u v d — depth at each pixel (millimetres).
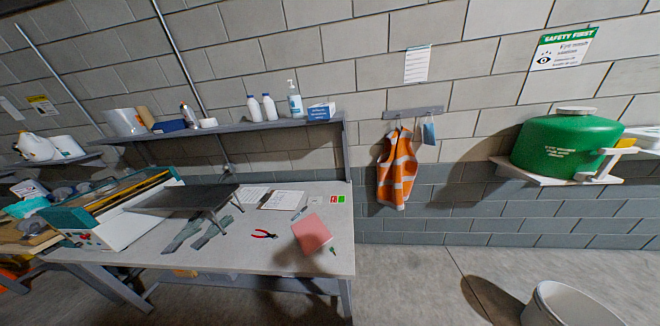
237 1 868
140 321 1253
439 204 1320
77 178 1687
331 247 756
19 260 1917
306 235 828
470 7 778
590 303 849
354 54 918
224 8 888
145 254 848
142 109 1058
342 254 720
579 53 806
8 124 1455
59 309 1404
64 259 882
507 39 816
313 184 1295
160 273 1605
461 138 1066
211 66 1039
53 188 1813
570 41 789
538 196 1188
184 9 912
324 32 887
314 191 1202
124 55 1065
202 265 751
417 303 1158
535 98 915
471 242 1470
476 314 1069
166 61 1052
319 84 1010
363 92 1004
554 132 764
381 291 1250
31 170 1714
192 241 893
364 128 1105
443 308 1116
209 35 956
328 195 1136
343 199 1074
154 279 1555
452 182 1215
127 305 1370
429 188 1261
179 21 941
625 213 1172
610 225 1229
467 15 791
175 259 798
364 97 1015
